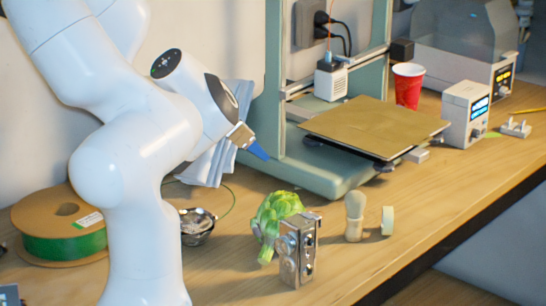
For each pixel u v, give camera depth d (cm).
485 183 202.1
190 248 178.2
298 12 244.9
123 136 131.5
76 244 172.4
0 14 144.1
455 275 293.4
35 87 189.7
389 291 176.9
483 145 218.9
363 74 224.5
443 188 200.0
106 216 138.4
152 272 143.0
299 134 210.8
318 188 193.6
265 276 169.8
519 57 258.2
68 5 133.8
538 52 275.2
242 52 235.0
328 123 204.6
